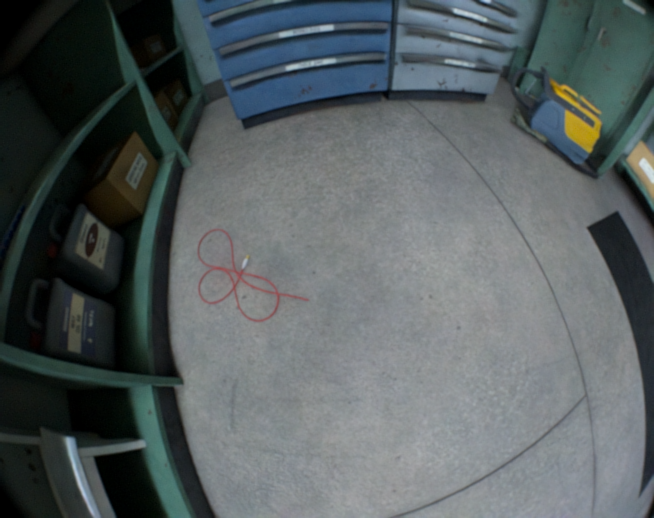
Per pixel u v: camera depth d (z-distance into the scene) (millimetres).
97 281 410
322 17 511
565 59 626
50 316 213
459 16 514
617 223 639
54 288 239
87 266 361
